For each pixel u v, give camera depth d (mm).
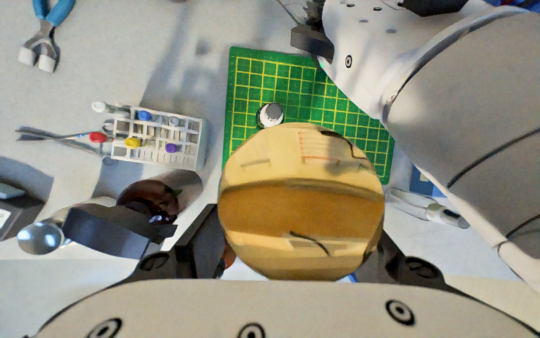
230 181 67
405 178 455
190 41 372
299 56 395
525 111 75
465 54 92
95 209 188
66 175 371
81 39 352
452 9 123
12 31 342
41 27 340
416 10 126
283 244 60
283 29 389
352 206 64
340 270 57
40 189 369
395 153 446
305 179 68
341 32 140
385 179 446
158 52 367
